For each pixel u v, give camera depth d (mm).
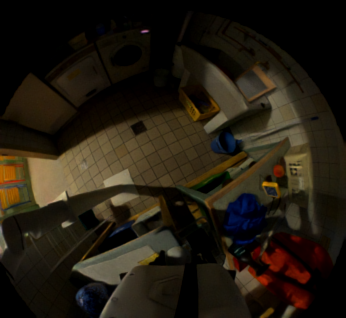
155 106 1119
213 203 425
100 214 1218
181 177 1289
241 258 363
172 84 1018
